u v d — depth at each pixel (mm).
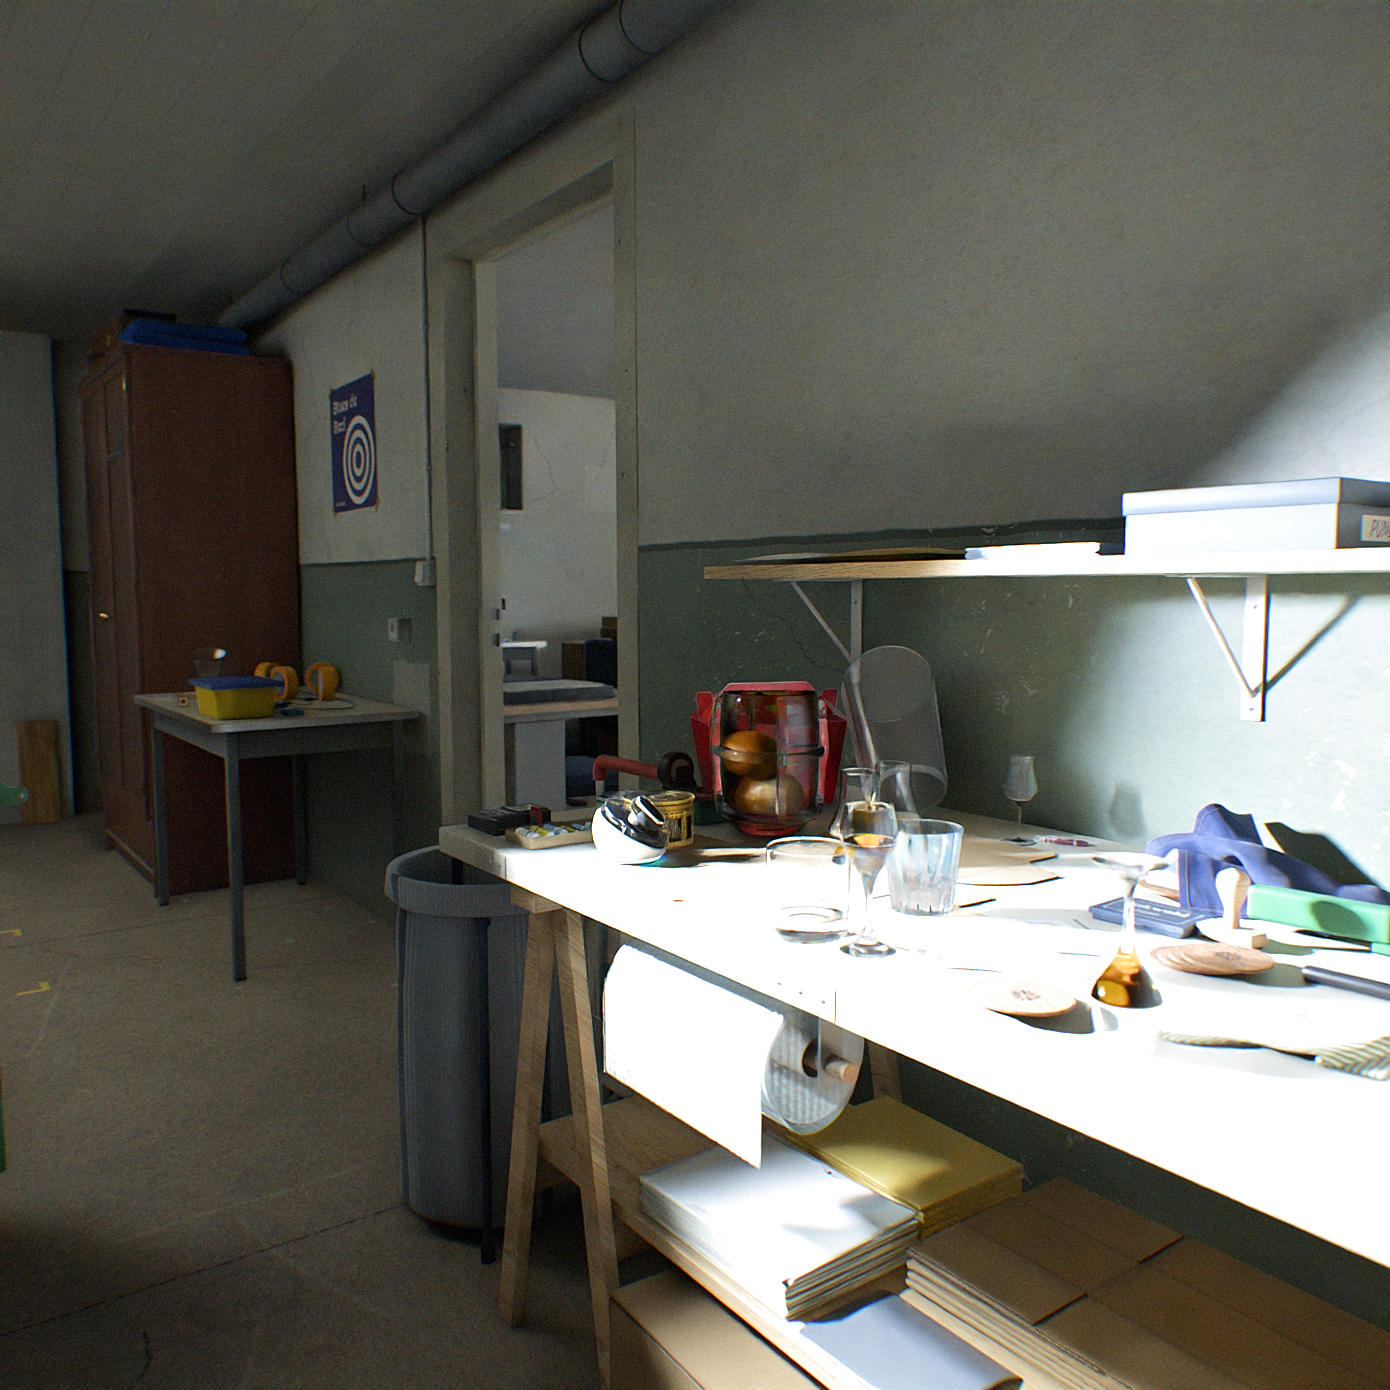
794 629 2134
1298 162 1363
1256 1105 779
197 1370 1658
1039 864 1457
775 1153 1567
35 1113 2474
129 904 4116
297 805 4347
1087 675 1634
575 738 7433
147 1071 2688
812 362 2056
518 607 7132
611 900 1315
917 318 1853
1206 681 1491
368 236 3411
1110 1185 1649
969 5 1737
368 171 3353
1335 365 1342
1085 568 1348
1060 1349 1169
